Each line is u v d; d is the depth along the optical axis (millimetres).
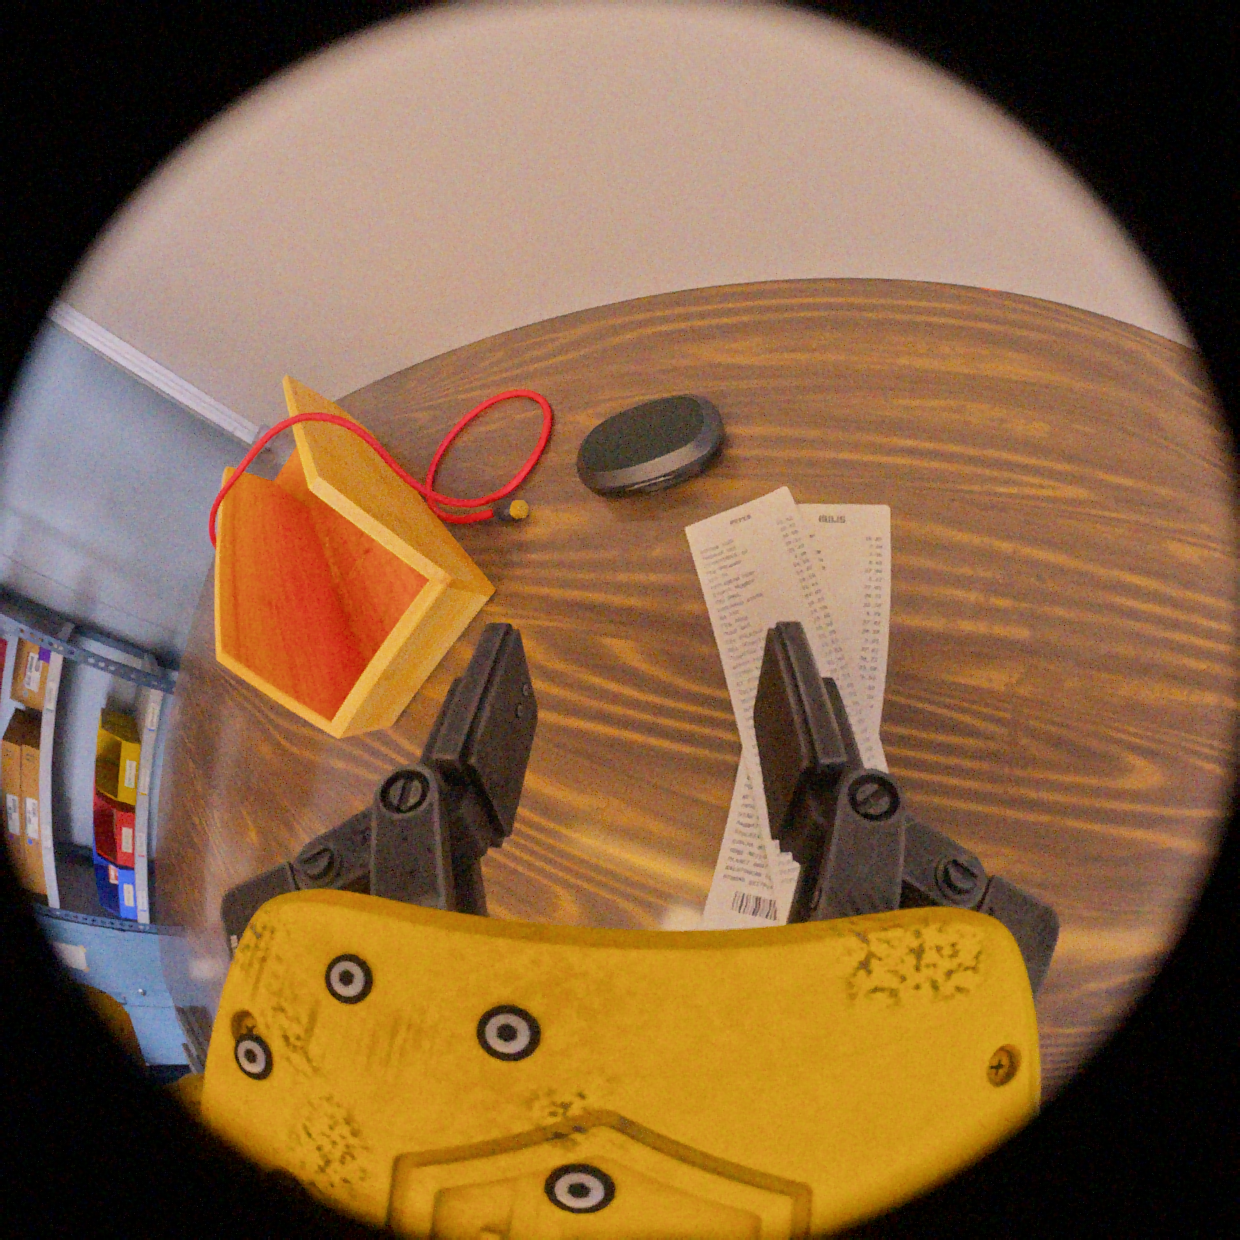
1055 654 144
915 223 179
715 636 222
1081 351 155
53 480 726
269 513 378
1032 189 104
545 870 223
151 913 890
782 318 262
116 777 903
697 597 232
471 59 124
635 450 245
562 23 99
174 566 1263
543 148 201
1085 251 114
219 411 642
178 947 468
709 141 177
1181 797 87
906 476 199
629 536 262
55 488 741
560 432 316
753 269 272
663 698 225
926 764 162
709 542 238
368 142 185
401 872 61
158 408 1059
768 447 239
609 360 320
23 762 505
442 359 453
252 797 388
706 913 182
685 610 233
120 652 1081
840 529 208
